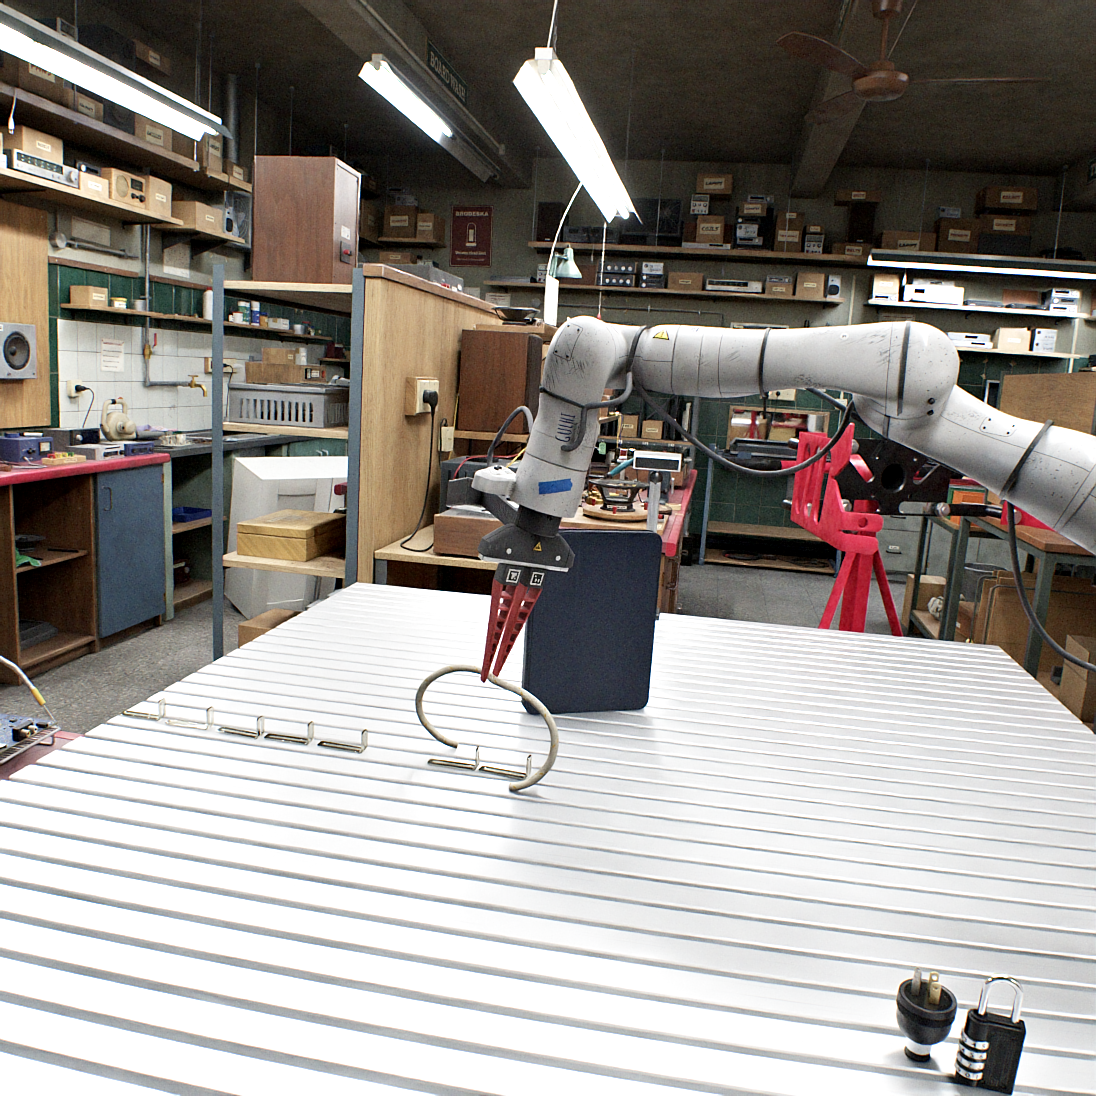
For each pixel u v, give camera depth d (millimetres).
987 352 6911
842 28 3766
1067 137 5678
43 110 3791
